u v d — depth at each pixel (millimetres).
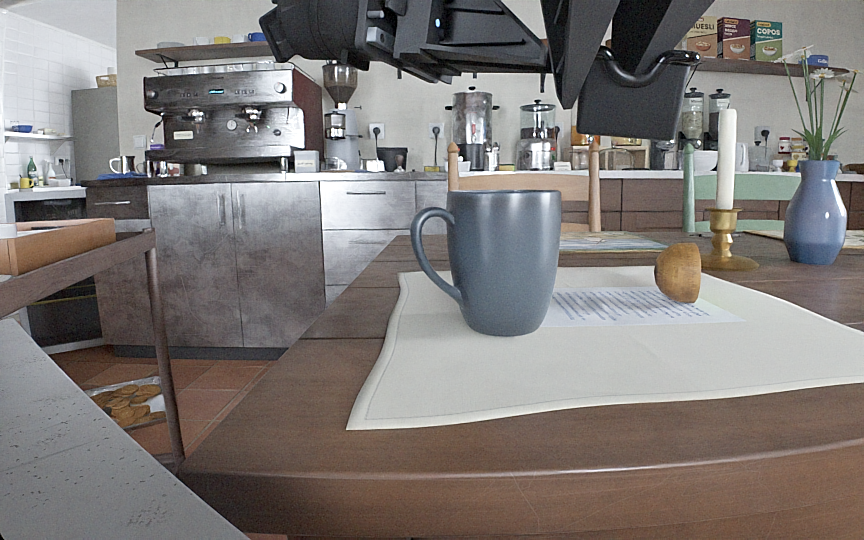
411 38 286
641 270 566
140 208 2026
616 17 235
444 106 2601
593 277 530
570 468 180
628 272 555
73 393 215
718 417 213
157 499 143
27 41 3618
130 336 2110
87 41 4428
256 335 2121
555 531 183
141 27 2494
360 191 1998
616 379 259
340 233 2063
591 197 1170
